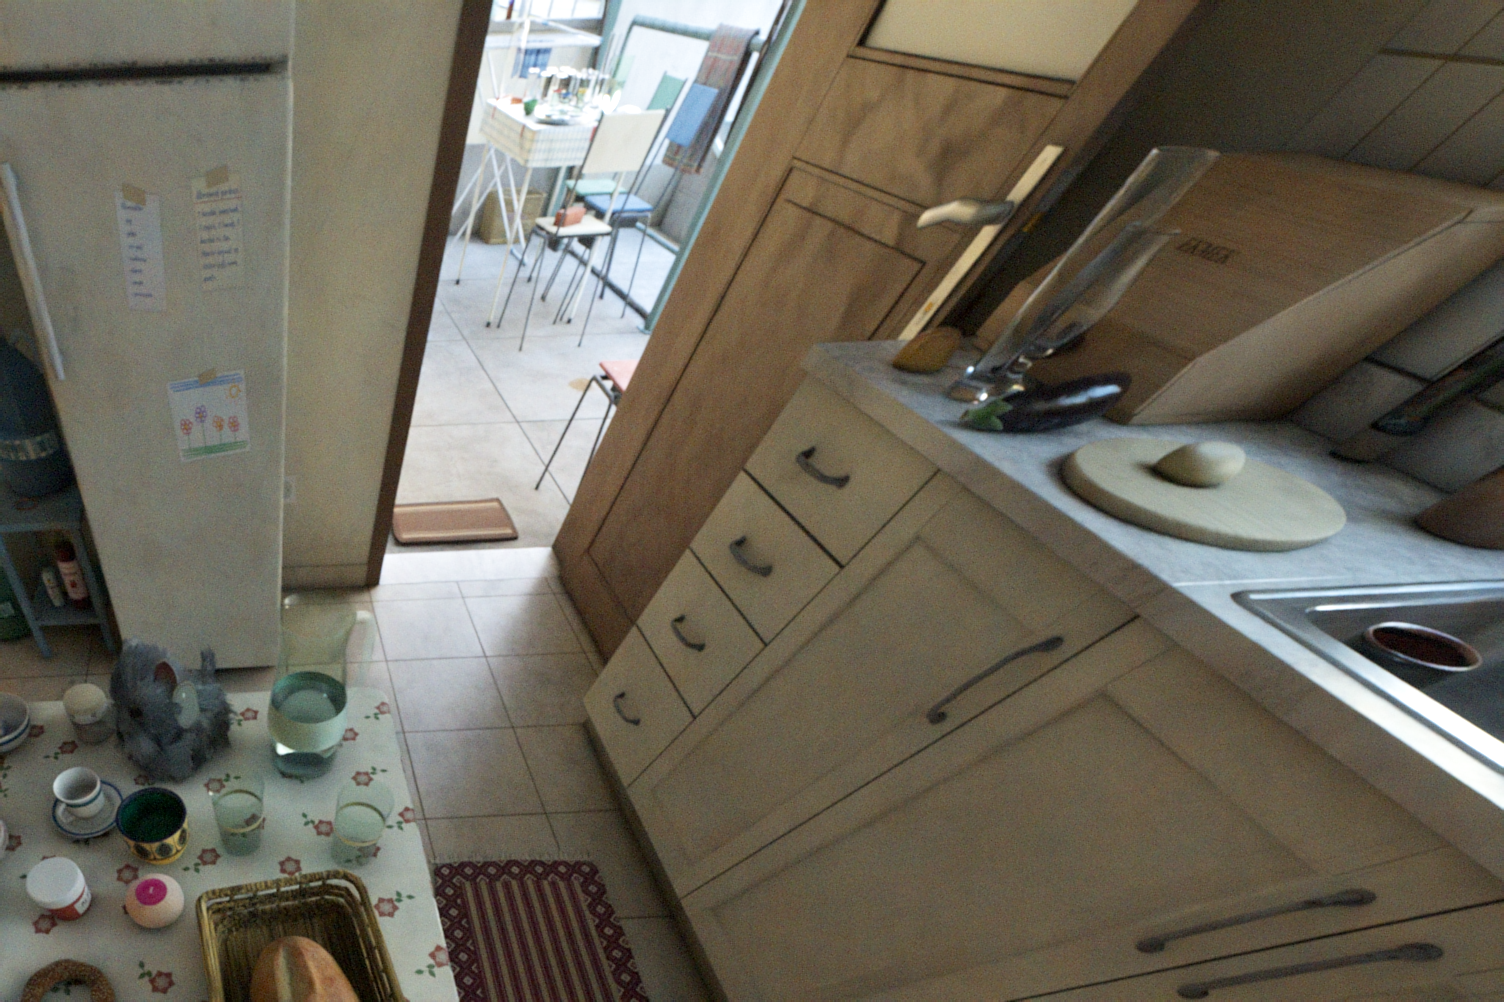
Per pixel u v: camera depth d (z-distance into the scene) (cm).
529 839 153.8
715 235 143.2
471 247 436.9
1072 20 80.6
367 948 51.1
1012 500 70.6
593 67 377.0
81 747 70.6
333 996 45.0
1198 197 74.4
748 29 270.1
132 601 158.6
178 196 92.3
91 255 97.8
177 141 87.3
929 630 81.3
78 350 109.1
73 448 124.0
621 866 148.9
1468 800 45.0
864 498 88.8
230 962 54.7
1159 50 72.5
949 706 79.3
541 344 333.9
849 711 92.6
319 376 156.2
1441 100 66.6
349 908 54.9
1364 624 58.5
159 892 54.7
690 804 127.0
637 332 341.1
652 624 135.8
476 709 179.7
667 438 157.7
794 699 101.7
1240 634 54.9
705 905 124.0
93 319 105.2
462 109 116.7
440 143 120.5
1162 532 63.4
